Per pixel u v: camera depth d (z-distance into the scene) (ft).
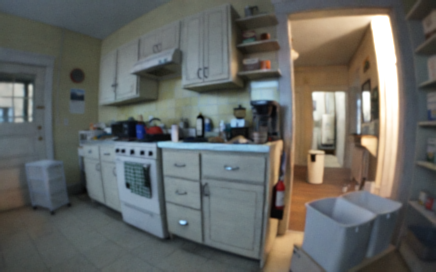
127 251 4.439
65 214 6.067
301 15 4.616
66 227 5.154
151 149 4.796
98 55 9.174
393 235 3.782
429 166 2.742
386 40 6.395
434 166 2.579
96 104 9.503
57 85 7.331
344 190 8.594
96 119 9.589
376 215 2.405
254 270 3.875
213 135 5.415
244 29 5.264
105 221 5.983
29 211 5.727
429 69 2.766
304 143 15.720
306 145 15.652
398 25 3.220
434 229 2.913
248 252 3.908
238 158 3.814
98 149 6.411
